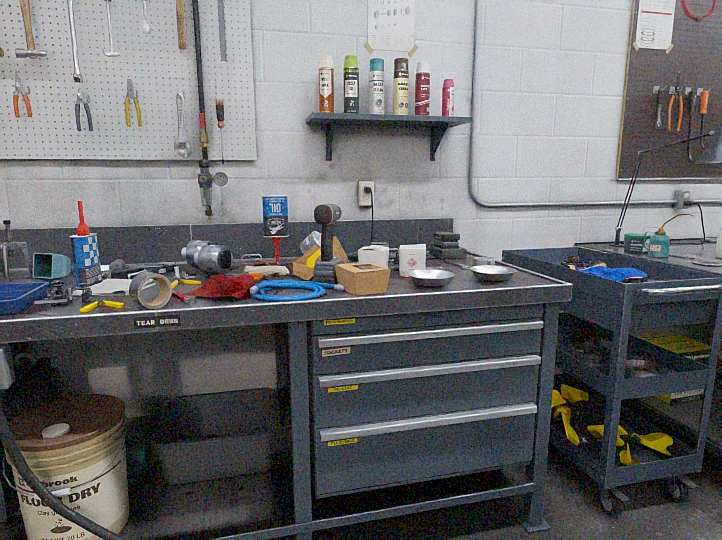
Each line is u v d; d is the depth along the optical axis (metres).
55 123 1.828
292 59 2.011
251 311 1.250
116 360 2.069
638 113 2.435
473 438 1.532
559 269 1.846
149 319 1.192
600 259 2.201
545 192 2.415
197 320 1.221
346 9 2.025
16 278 1.648
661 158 2.519
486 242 2.388
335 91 2.077
